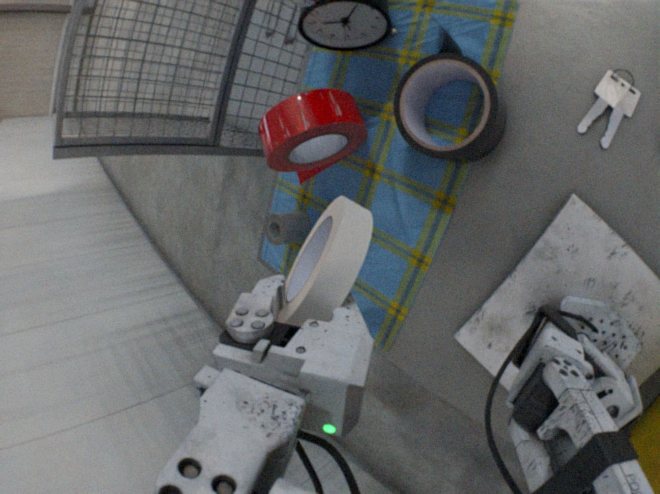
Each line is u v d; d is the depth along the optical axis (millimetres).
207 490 56
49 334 1602
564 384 122
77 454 1037
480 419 309
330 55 367
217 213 2157
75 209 3207
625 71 158
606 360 174
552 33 204
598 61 183
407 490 1439
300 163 354
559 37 201
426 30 284
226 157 2001
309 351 126
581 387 119
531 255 249
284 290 213
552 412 130
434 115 300
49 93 7729
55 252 2373
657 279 171
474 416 314
